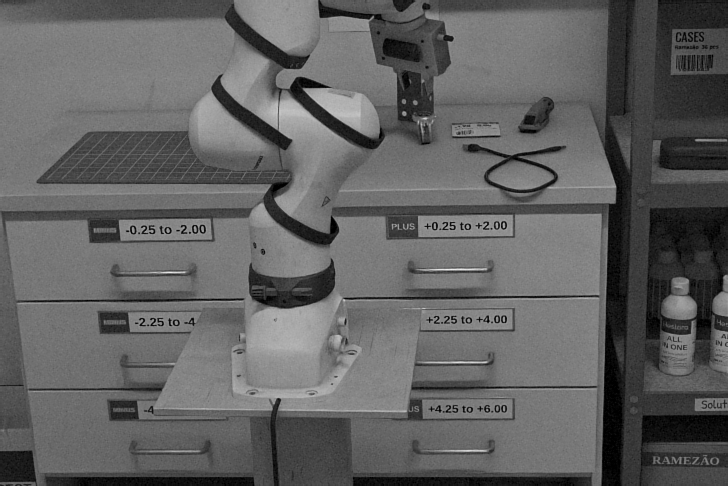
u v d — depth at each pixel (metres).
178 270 2.336
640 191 2.330
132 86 2.783
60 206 2.328
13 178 2.409
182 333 2.411
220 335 2.115
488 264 2.317
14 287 2.400
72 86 2.791
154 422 2.475
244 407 1.894
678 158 2.374
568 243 2.310
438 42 2.376
